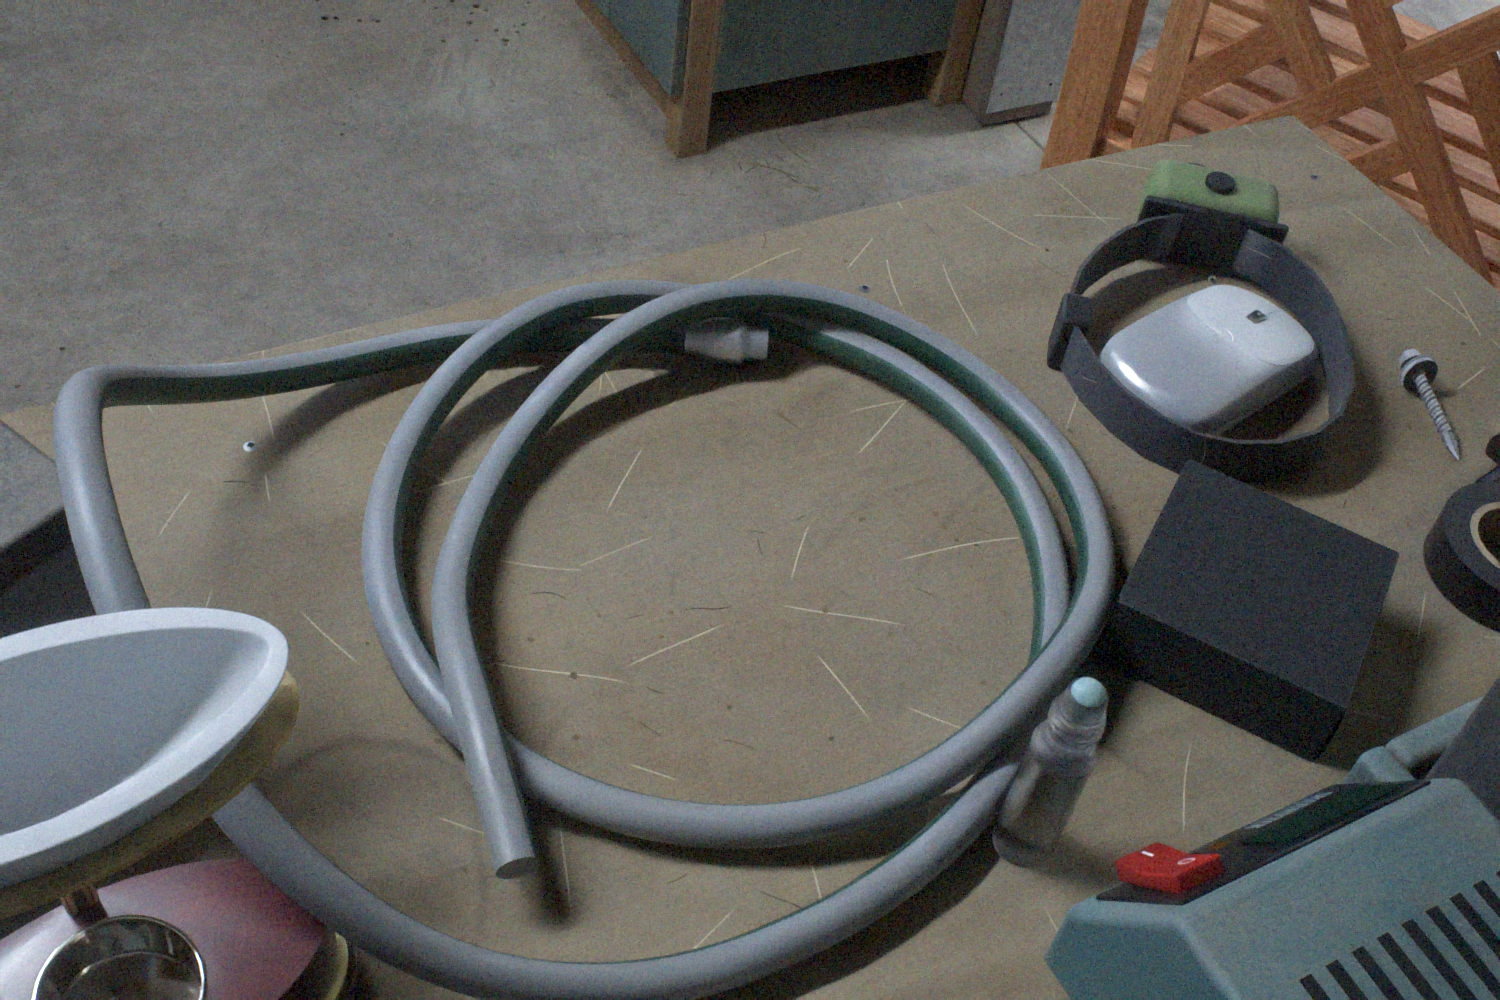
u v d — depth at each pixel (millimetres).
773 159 2264
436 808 486
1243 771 527
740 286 620
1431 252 747
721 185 2208
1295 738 528
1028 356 661
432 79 2316
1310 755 530
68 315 1895
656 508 580
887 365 628
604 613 545
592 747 507
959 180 2277
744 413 619
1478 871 419
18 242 1978
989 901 484
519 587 548
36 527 425
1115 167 765
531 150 2219
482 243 2067
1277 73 1764
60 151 2114
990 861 493
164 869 418
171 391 531
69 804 340
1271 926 401
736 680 531
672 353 628
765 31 2152
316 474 574
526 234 2089
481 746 471
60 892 312
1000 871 491
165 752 345
